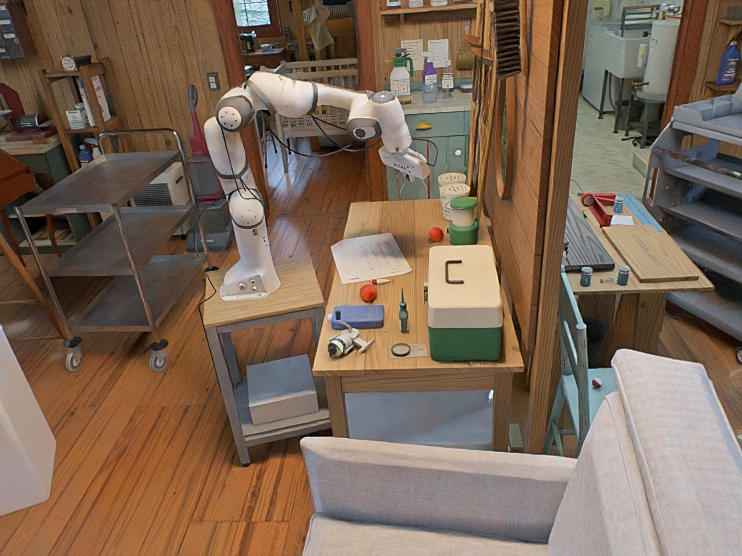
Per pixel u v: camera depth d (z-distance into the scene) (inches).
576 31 43.14
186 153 165.03
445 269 64.78
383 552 53.09
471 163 90.86
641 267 77.48
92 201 103.69
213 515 82.72
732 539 29.77
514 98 60.32
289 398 88.56
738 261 105.37
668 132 104.12
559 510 47.51
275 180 204.40
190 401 104.63
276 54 272.03
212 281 86.43
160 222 125.41
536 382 60.12
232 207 73.88
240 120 67.33
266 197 173.72
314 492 58.25
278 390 90.29
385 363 62.89
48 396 109.01
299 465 89.58
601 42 238.44
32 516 84.98
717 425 36.91
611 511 36.15
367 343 64.63
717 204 112.93
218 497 85.43
